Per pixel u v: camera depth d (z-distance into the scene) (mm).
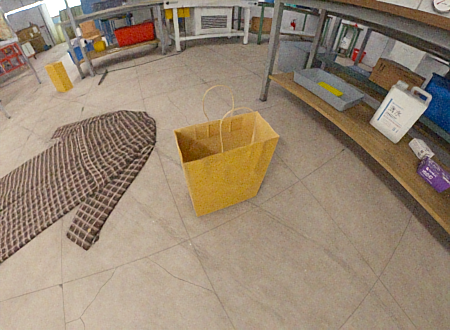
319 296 397
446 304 267
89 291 383
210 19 2028
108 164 757
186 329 346
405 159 530
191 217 612
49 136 926
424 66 1653
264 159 475
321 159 816
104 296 383
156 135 924
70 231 508
